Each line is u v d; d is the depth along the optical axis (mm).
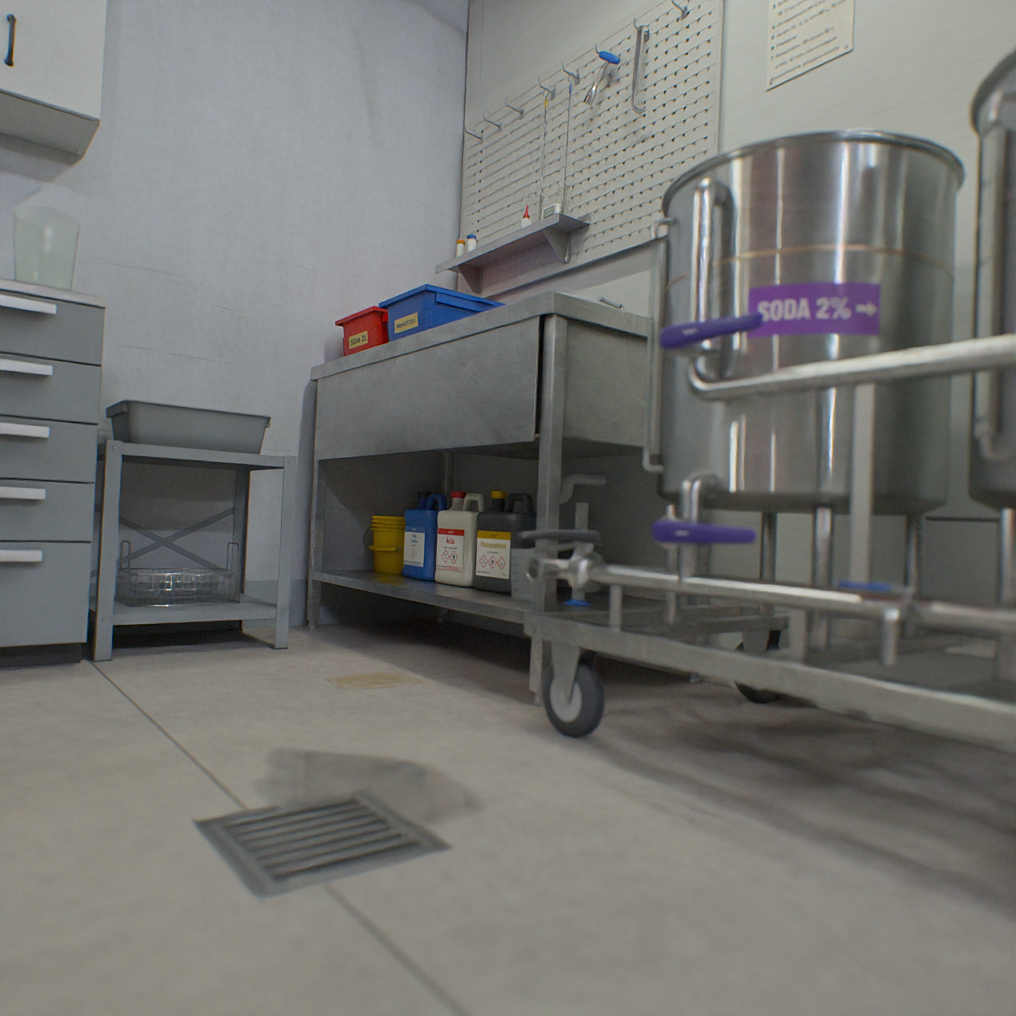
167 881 827
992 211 1009
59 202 2267
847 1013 650
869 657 1280
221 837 944
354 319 2624
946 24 1631
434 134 3043
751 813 1100
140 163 2399
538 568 1497
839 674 1002
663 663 1233
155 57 2423
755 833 1028
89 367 1875
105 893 796
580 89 2503
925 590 1610
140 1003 623
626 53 2344
